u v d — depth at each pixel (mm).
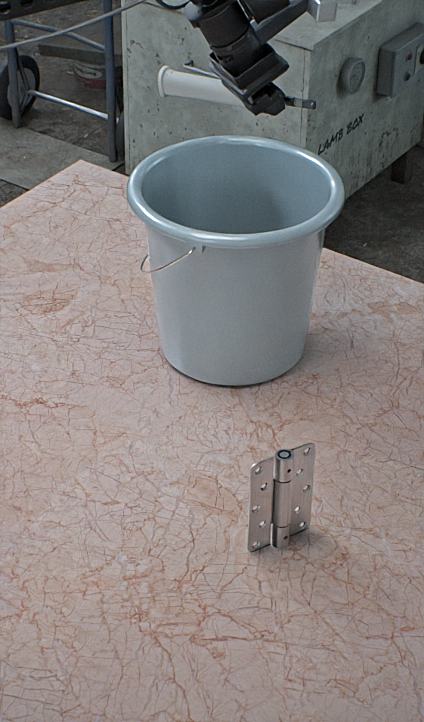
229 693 1694
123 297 2326
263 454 2029
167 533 1902
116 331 2253
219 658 1735
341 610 1799
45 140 4461
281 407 2112
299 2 1906
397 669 1726
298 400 2125
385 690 1701
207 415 2095
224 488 1972
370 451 2037
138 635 1762
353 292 2346
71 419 2083
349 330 2264
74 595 1813
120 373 2169
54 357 2198
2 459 2013
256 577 1842
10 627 1769
